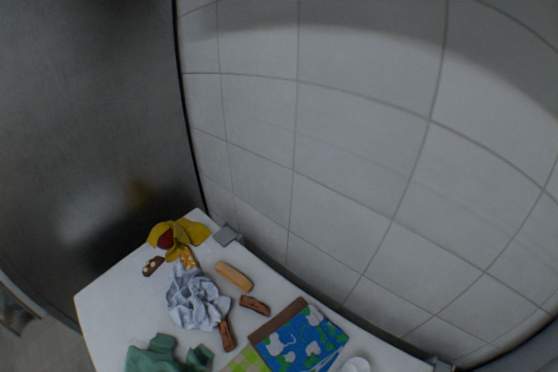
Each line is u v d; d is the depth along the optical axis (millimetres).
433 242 305
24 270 290
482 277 233
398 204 335
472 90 164
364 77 275
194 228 632
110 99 448
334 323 422
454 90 185
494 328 212
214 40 441
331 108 344
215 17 397
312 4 257
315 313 424
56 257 413
